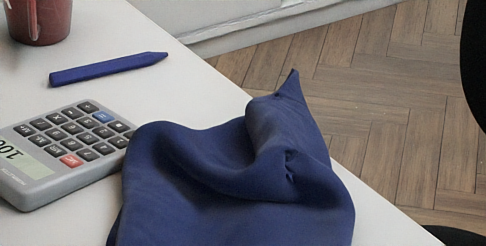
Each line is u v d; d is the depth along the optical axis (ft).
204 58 9.172
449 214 7.651
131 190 3.396
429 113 8.633
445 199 7.780
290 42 9.434
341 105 8.687
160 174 3.519
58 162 3.534
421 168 8.061
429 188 7.875
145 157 3.544
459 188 7.886
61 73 3.986
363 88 8.890
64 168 3.509
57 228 3.372
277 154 3.378
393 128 8.456
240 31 9.247
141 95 3.966
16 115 3.844
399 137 8.363
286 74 9.025
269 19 9.261
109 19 4.392
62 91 3.972
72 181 3.487
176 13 8.804
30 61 4.126
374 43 9.458
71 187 3.494
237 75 8.992
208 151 3.604
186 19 8.877
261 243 3.256
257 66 9.112
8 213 3.422
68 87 3.994
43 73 4.063
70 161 3.527
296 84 3.856
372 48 9.392
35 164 3.515
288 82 3.833
